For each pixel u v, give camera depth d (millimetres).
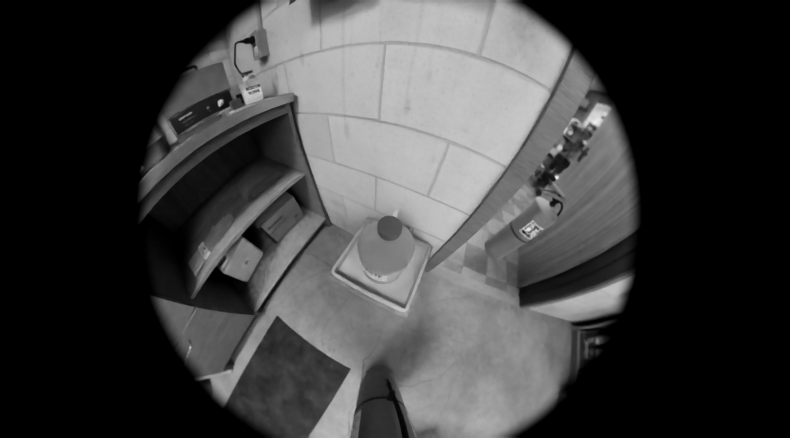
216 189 512
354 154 470
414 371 532
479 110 221
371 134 384
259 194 523
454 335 663
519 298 792
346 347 590
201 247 306
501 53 117
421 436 247
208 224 383
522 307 723
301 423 238
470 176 345
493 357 549
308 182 690
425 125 303
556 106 118
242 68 277
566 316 558
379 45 187
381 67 228
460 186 382
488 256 1016
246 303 524
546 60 79
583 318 450
